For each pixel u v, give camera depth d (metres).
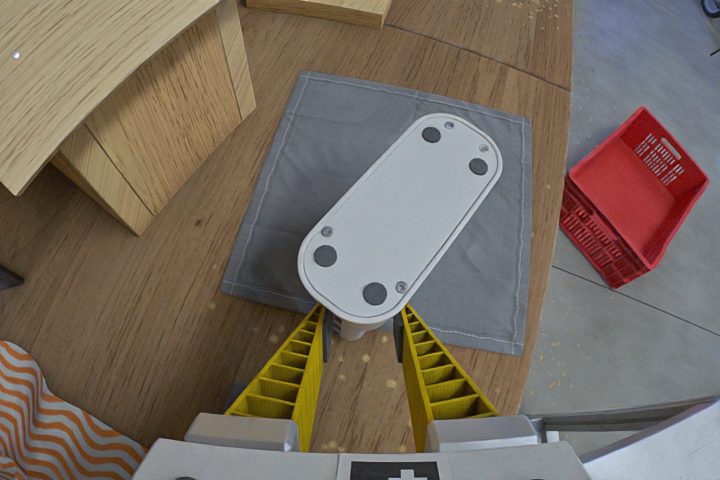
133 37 0.152
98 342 0.247
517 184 0.312
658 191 1.414
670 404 0.546
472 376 0.257
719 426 0.397
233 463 0.073
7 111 0.123
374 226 0.170
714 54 1.946
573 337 1.189
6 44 0.116
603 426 0.705
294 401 0.119
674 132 1.579
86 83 0.143
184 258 0.274
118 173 0.225
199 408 0.238
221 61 0.254
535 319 0.273
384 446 0.237
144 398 0.237
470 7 0.399
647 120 1.336
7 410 0.217
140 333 0.253
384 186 0.177
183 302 0.263
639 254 1.075
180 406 0.238
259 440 0.087
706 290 1.280
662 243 1.145
